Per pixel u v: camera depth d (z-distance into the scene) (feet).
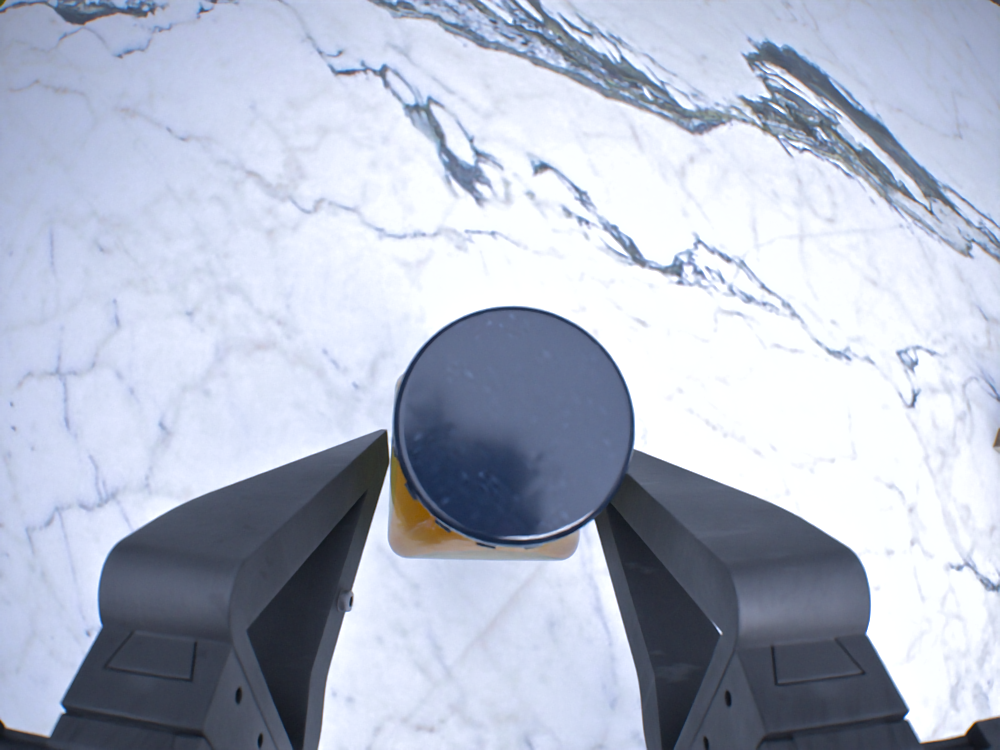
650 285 1.029
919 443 1.004
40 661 0.790
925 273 1.093
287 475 0.341
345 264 0.992
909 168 1.155
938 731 0.879
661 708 0.311
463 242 1.019
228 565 0.229
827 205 1.107
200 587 0.221
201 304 0.954
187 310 0.950
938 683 0.900
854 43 1.232
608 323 1.006
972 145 1.197
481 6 1.152
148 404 0.908
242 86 1.062
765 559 0.239
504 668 0.861
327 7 1.123
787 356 1.020
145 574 0.222
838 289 1.063
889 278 1.081
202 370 0.929
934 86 1.229
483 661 0.861
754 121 1.139
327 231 1.003
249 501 0.296
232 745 0.212
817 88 1.181
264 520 0.275
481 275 1.007
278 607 0.343
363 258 0.997
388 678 0.843
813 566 0.234
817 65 1.199
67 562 0.834
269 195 1.011
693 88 1.145
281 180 1.020
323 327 0.963
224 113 1.045
